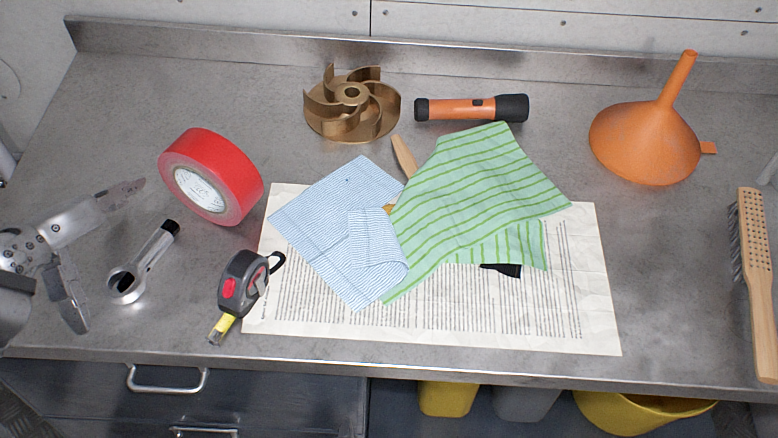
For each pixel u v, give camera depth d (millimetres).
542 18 985
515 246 838
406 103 1018
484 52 1019
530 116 1012
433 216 859
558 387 774
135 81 1021
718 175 953
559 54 1016
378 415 1465
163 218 864
